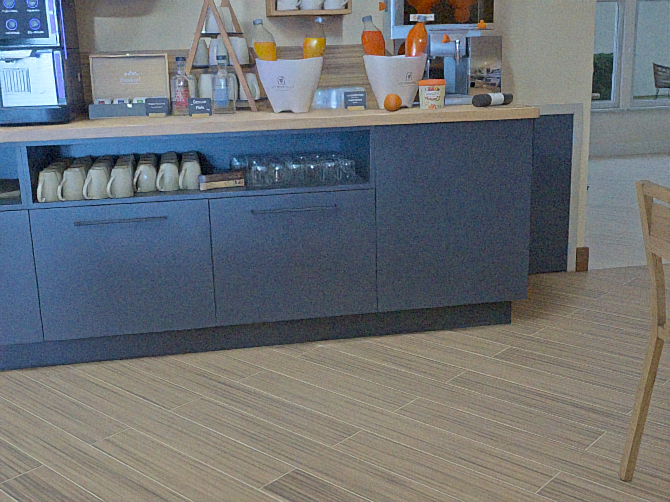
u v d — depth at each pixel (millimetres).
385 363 3092
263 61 3240
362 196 3182
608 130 8292
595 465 2312
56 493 2245
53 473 2353
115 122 3078
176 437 2550
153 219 3012
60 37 2963
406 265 3285
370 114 3113
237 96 3432
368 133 3152
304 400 2790
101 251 3043
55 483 2298
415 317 3402
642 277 4101
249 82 3380
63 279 3041
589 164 7800
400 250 3265
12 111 2977
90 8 3512
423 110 3227
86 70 3550
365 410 2700
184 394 2865
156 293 3120
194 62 3430
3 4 2894
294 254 3186
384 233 3235
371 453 2416
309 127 3059
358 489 2223
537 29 3906
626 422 2565
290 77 3217
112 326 3119
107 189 3001
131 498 2210
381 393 2828
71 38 3255
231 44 3344
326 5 3515
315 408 2726
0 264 2985
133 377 3027
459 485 2228
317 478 2285
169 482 2286
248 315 3210
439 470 2309
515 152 3258
